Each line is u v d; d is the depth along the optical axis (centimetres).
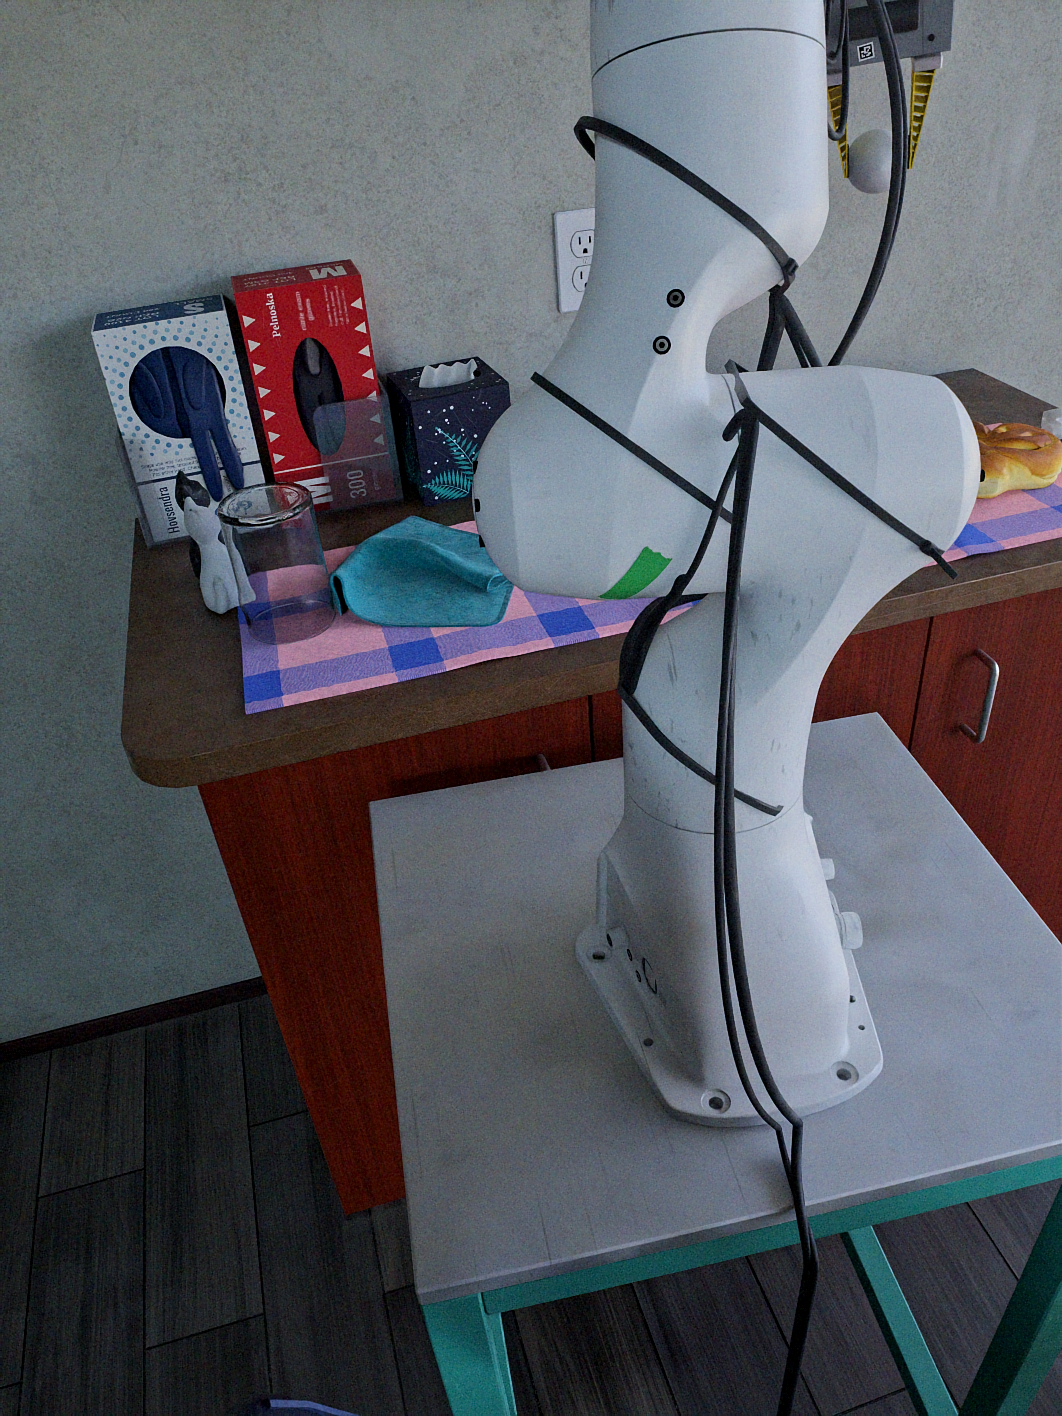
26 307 109.1
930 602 97.9
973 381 141.4
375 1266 134.7
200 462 114.0
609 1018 67.4
